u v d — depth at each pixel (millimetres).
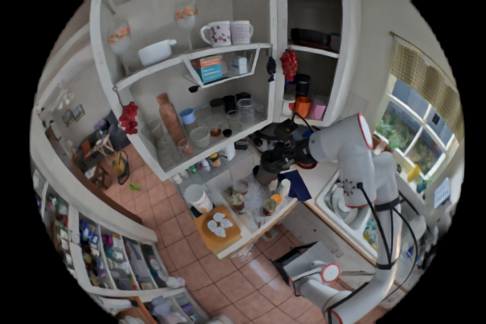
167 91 587
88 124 1926
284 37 448
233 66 513
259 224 688
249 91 779
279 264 703
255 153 1078
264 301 749
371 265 373
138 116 493
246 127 700
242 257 903
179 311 410
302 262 581
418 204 351
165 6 295
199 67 409
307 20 645
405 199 485
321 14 531
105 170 1866
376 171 188
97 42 104
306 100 730
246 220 709
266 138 909
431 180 232
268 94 643
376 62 451
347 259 615
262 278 979
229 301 756
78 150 1723
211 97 780
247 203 787
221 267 1084
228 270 1060
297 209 939
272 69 499
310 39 431
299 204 884
